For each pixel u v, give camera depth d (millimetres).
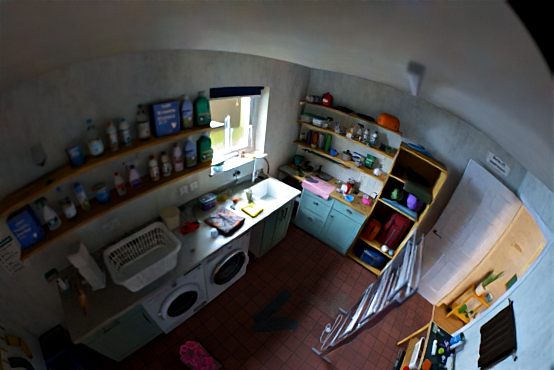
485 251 1206
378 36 328
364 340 1794
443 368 860
